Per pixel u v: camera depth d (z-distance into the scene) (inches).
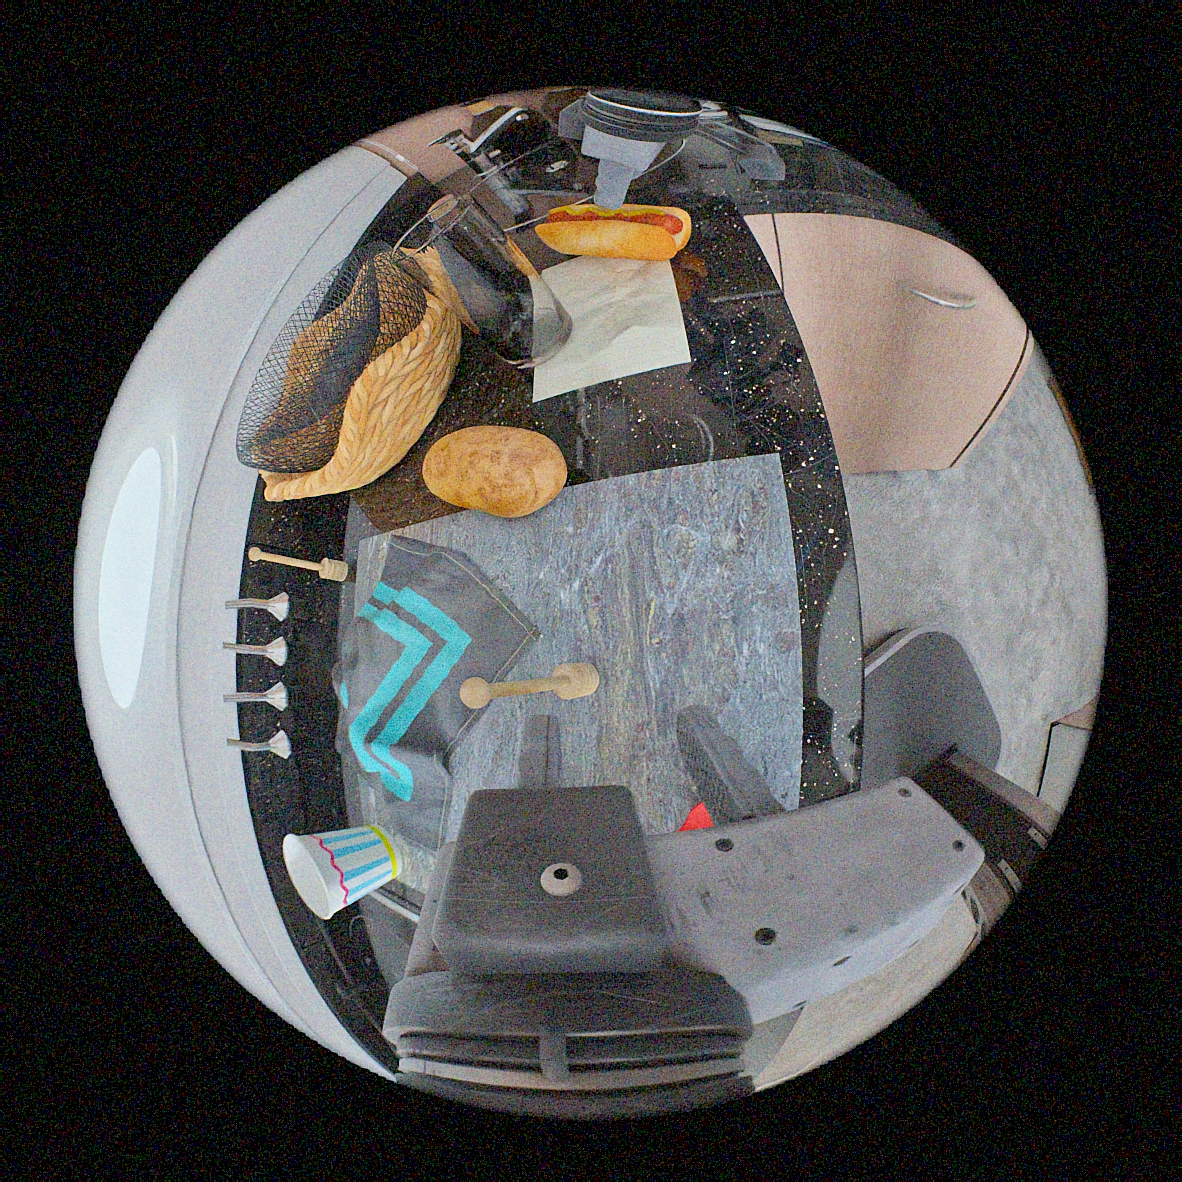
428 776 11.32
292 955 11.18
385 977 12.11
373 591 13.57
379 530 14.02
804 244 11.89
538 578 10.63
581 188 12.84
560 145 15.04
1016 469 27.65
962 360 15.57
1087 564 20.03
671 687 8.89
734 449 8.97
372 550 13.88
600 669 9.64
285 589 16.11
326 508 16.19
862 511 37.10
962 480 31.68
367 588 13.75
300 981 10.45
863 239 10.14
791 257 12.97
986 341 12.38
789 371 8.51
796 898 2.31
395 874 11.57
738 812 4.00
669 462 9.62
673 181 10.71
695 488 9.16
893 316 14.70
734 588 8.56
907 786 3.23
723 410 9.16
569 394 11.12
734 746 5.20
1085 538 20.19
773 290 8.78
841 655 7.54
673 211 8.63
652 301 10.33
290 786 14.86
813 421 8.20
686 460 9.44
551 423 11.24
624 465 10.11
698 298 9.74
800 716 7.65
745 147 4.23
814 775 7.43
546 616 10.41
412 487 13.48
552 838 2.28
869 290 13.47
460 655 11.32
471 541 11.77
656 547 9.41
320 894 9.74
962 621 31.07
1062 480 22.81
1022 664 26.55
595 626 9.82
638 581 9.50
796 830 3.05
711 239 9.74
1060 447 22.12
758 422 8.77
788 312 8.58
